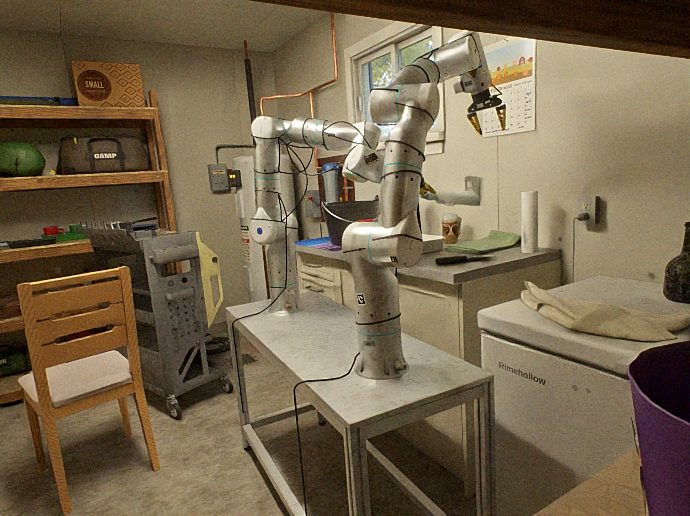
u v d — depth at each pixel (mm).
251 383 2975
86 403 1944
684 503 262
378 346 1244
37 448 2173
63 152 3028
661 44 337
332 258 2427
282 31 3464
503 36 1995
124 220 3542
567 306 1243
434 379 1222
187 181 3748
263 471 2054
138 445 2347
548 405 1210
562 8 276
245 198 3572
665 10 334
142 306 3115
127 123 3445
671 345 346
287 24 3321
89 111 2930
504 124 1613
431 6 226
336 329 1689
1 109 2703
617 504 374
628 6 310
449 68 1479
